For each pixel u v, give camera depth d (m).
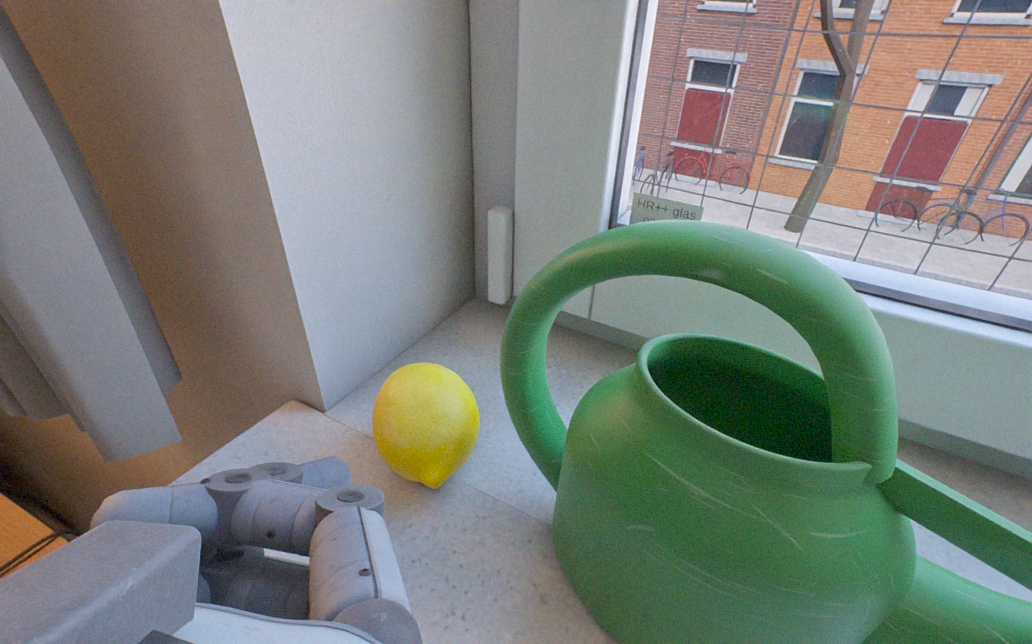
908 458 0.328
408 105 0.318
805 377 0.199
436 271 0.400
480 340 0.410
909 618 0.171
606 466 0.194
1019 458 0.317
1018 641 0.160
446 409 0.267
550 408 0.264
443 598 0.237
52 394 0.291
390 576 0.106
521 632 0.226
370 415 0.333
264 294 0.300
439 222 0.384
